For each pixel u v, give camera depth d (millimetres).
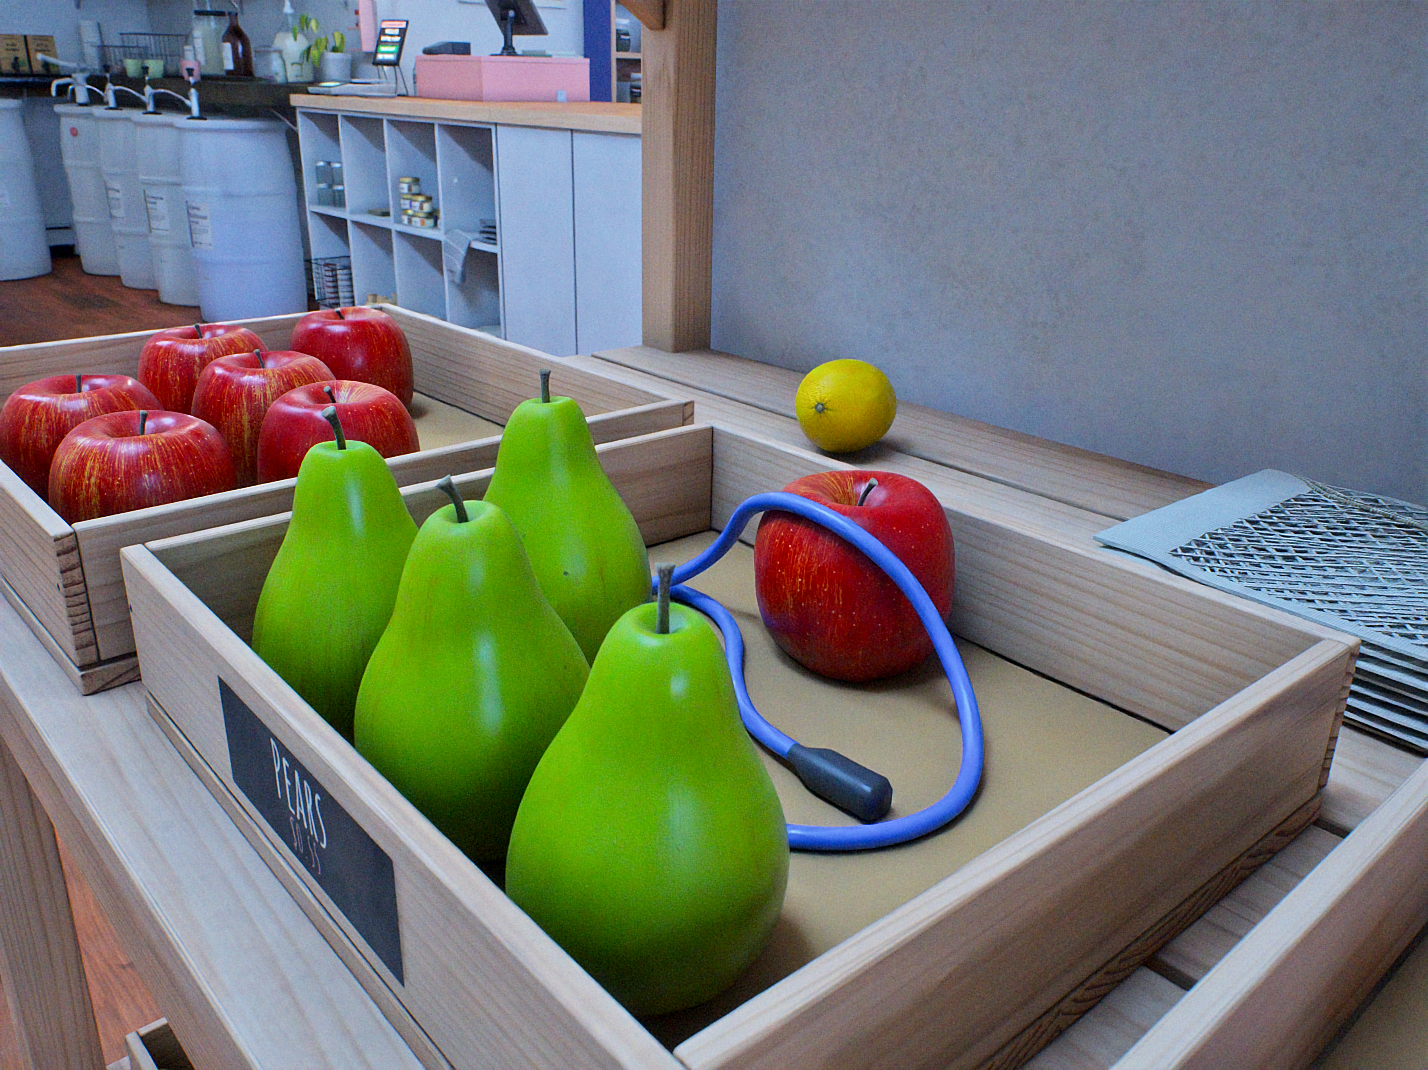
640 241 3151
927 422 803
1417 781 281
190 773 389
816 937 304
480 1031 243
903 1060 240
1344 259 630
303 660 356
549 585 404
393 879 262
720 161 977
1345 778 400
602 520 412
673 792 247
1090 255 742
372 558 361
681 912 247
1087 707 418
